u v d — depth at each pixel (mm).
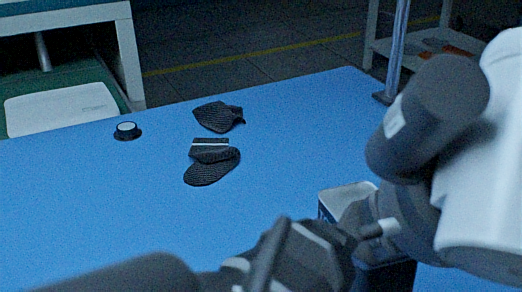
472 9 3683
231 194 870
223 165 937
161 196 869
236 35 3998
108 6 1716
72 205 852
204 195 869
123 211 836
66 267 731
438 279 700
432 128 235
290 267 269
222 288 221
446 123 227
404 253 378
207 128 1051
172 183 901
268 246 187
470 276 704
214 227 798
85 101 1382
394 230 334
